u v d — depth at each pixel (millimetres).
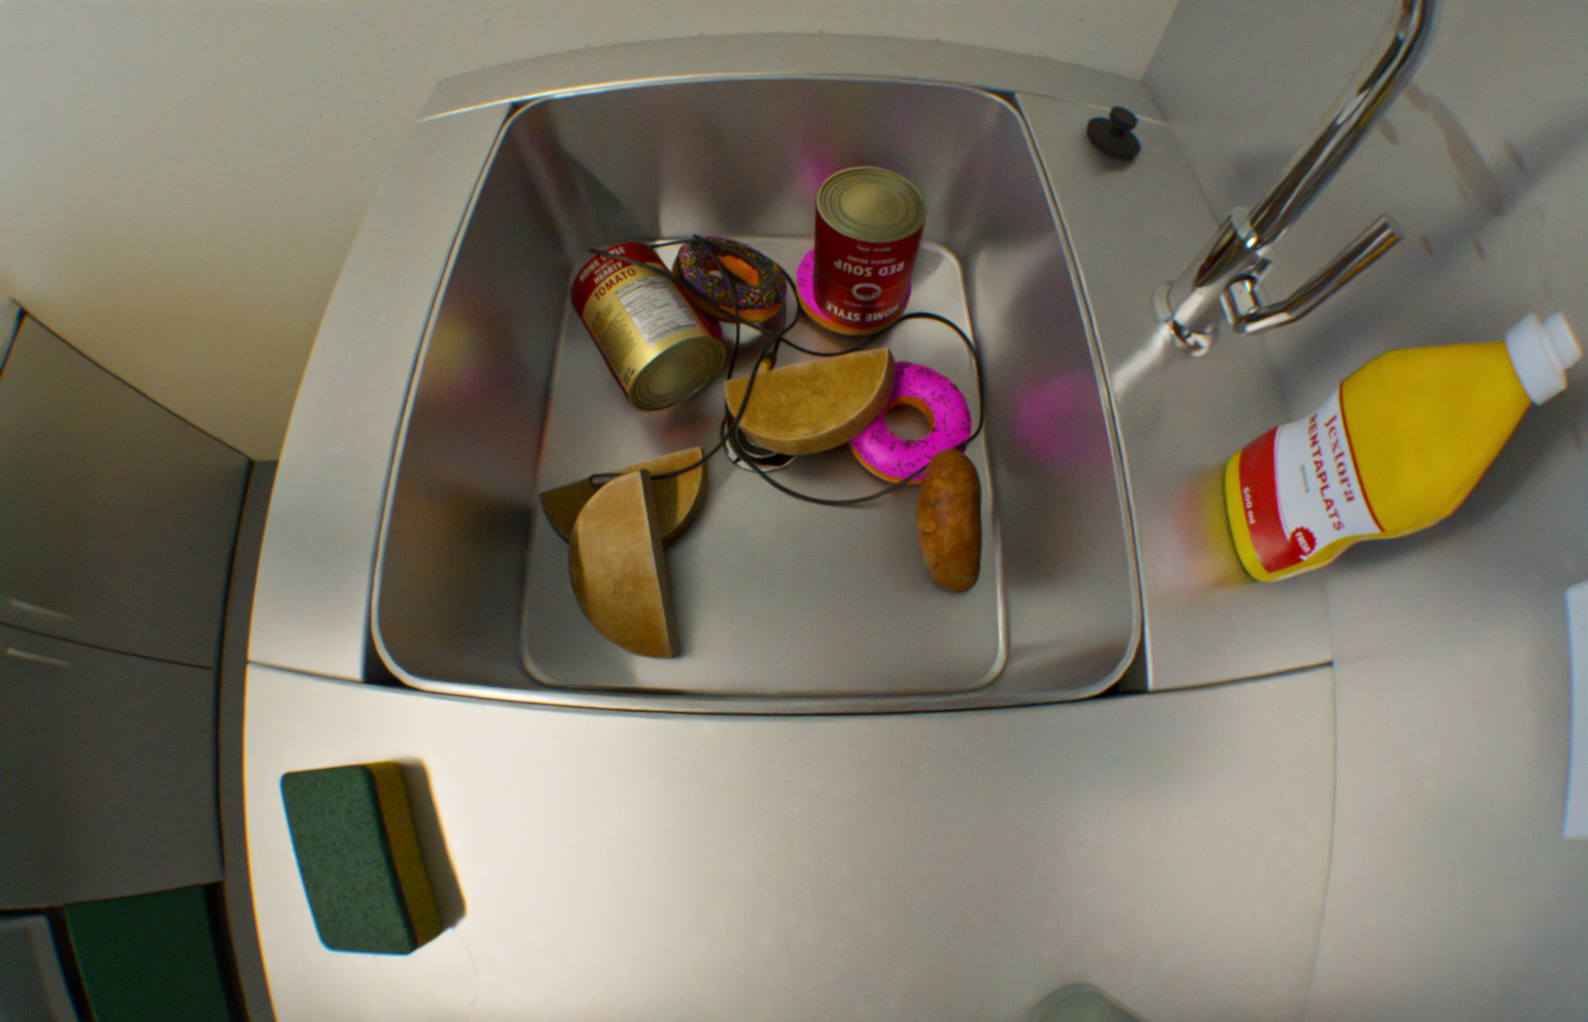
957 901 233
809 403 458
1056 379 365
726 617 465
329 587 275
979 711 260
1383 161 179
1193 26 305
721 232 560
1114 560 294
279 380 895
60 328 541
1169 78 361
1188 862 232
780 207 527
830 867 239
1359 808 211
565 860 239
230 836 975
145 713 807
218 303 643
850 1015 217
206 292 611
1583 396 83
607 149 448
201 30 246
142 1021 432
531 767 251
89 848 522
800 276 520
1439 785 157
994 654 455
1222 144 321
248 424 1057
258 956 878
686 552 479
